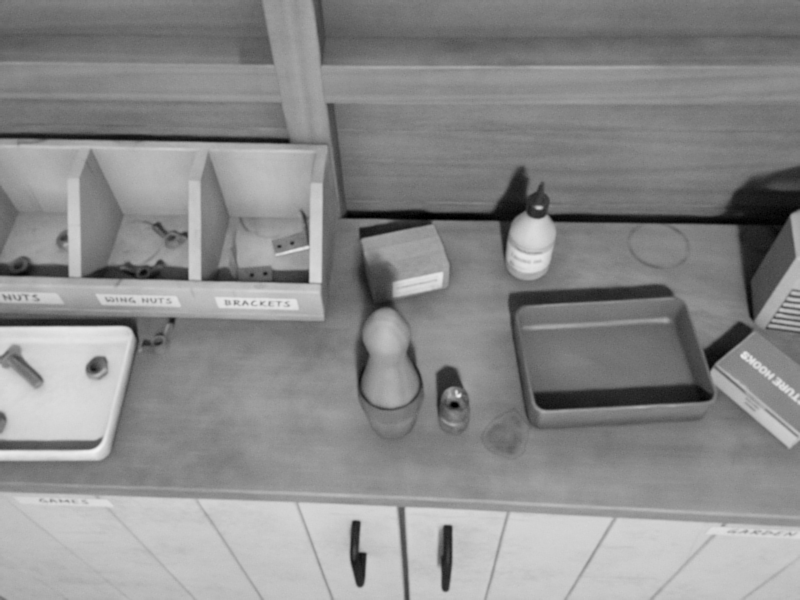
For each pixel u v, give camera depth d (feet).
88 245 2.671
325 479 2.367
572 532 2.607
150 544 3.007
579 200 3.044
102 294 2.627
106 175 2.785
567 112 2.680
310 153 2.629
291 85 2.459
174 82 2.482
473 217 3.162
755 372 2.412
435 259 2.650
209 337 2.679
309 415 2.492
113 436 2.449
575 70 2.353
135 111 2.795
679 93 2.404
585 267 2.786
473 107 2.684
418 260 2.651
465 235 2.894
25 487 2.421
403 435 2.413
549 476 2.346
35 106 2.805
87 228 2.660
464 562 2.971
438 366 2.576
